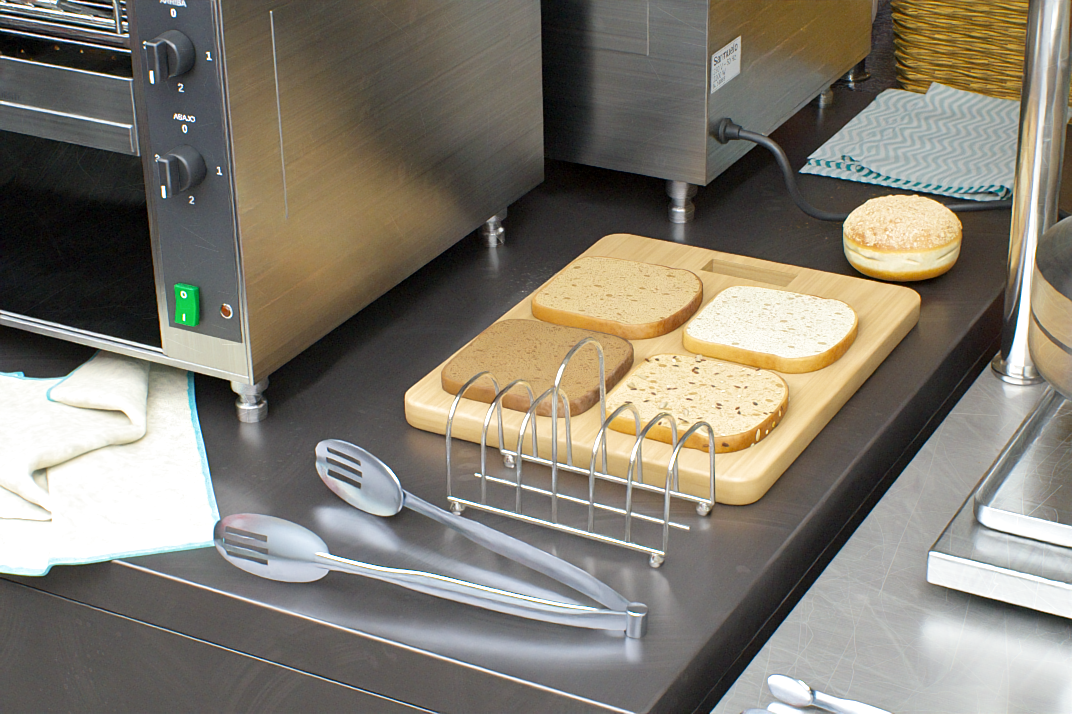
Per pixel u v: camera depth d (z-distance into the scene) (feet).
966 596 4.369
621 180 6.188
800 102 6.231
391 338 5.315
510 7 5.453
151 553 4.448
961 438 4.948
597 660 4.081
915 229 5.448
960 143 6.304
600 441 4.367
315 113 4.771
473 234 5.869
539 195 6.102
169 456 4.798
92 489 4.631
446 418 4.842
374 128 4.996
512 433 4.770
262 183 4.653
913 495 4.727
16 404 4.979
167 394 5.056
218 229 4.638
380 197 5.086
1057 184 4.984
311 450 4.823
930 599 4.362
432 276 5.633
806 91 6.254
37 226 5.485
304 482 4.698
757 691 4.096
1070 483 4.516
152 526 4.534
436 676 4.127
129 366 5.081
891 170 6.136
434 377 4.979
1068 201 5.987
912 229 5.447
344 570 4.271
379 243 5.123
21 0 4.410
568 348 5.013
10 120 4.796
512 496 4.627
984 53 6.795
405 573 4.230
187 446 4.837
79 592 4.522
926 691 4.085
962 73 6.861
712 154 5.743
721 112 5.740
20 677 4.728
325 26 4.739
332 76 4.801
